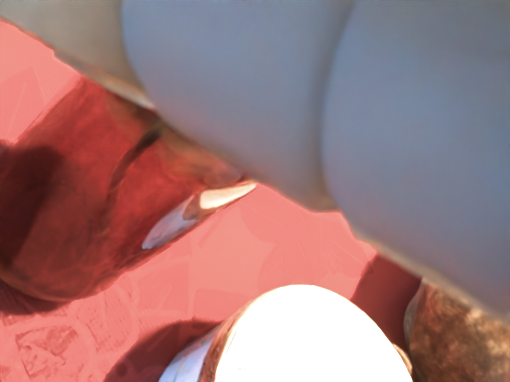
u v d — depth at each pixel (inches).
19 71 6.78
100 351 5.66
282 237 7.75
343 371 5.71
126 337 5.88
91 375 5.50
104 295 5.97
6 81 6.62
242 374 5.11
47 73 6.99
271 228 7.72
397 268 8.73
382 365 6.06
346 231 8.51
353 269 8.19
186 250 6.81
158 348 6.01
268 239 7.60
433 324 7.20
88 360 5.56
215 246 7.07
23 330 5.37
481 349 6.80
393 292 8.41
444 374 7.15
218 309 6.64
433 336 7.25
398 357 6.29
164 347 6.05
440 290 7.24
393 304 8.28
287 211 8.05
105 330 5.79
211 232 7.14
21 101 6.59
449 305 7.06
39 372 5.26
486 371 6.75
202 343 5.72
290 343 5.54
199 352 5.59
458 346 6.95
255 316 5.52
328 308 6.05
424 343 7.35
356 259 8.33
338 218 8.56
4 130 6.29
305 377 5.43
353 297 7.92
